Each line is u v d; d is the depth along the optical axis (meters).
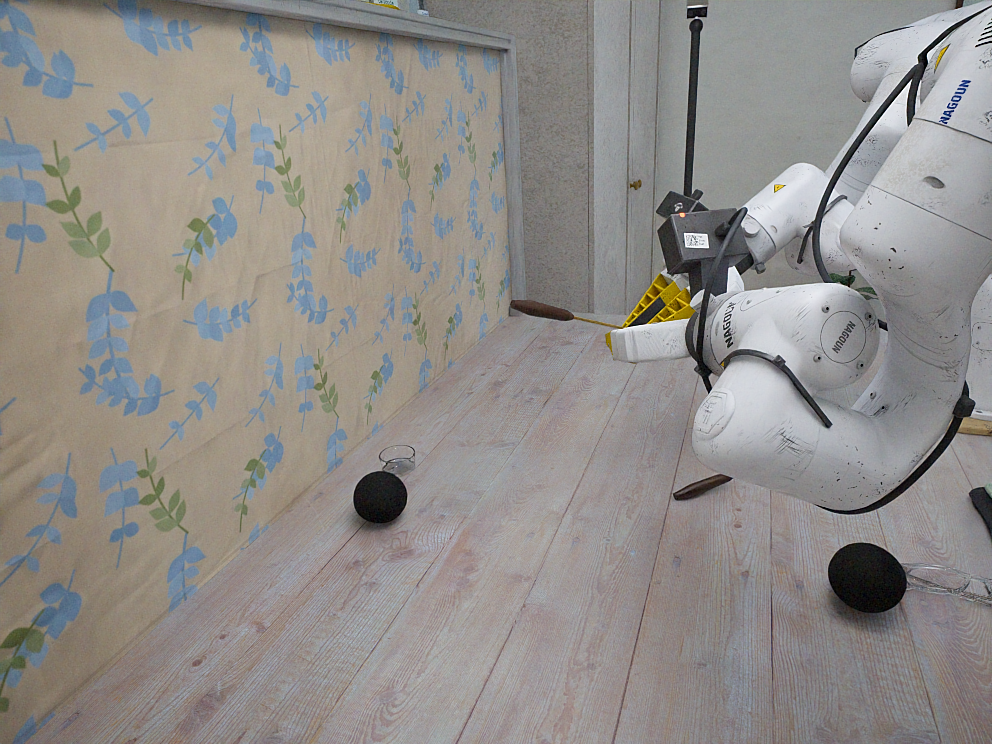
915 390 0.435
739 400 0.438
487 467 0.985
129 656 0.673
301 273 0.891
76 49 0.576
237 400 0.797
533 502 0.891
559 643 0.656
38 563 0.583
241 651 0.670
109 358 0.631
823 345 0.430
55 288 0.576
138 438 0.669
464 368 1.365
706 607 0.690
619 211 2.556
